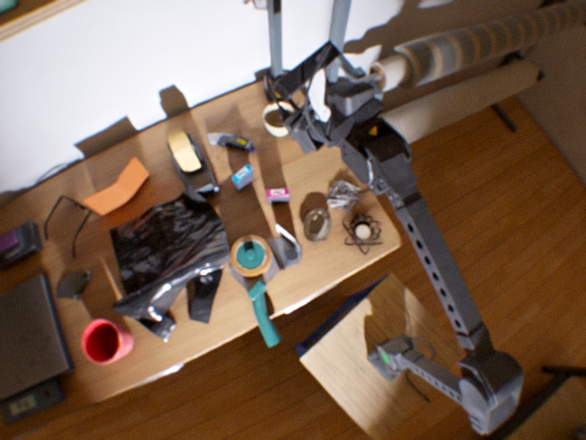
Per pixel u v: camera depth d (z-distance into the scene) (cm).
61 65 65.0
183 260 80.1
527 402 131.3
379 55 125.8
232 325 76.9
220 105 100.8
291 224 86.5
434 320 96.3
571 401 125.5
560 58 171.6
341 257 83.4
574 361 152.0
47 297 73.1
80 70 69.3
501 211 186.6
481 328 40.7
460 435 140.8
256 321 77.4
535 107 209.3
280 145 95.4
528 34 107.7
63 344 70.9
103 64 71.6
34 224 82.5
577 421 121.9
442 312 164.7
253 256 76.9
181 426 142.8
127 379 71.4
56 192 89.3
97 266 81.4
